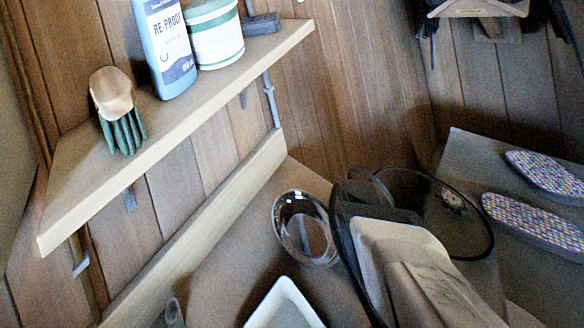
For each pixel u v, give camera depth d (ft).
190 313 1.442
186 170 1.743
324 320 1.219
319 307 1.267
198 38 1.383
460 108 4.188
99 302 1.385
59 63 1.370
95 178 0.869
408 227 0.610
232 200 1.848
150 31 1.192
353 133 2.999
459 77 4.102
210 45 1.355
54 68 1.356
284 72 2.397
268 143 2.100
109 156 0.965
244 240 1.699
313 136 2.565
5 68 1.178
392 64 3.768
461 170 2.564
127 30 1.594
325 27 2.850
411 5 4.407
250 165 1.972
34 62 1.310
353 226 0.654
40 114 1.267
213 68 1.378
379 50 3.562
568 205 2.038
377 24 3.594
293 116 2.422
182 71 1.248
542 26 3.224
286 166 2.120
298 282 1.388
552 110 3.325
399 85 3.847
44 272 1.262
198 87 1.241
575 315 1.574
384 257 0.503
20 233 1.223
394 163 3.545
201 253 1.673
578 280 1.689
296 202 1.753
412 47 4.272
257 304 1.367
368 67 3.341
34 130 1.286
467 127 4.169
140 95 1.438
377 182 1.140
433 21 3.636
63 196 0.843
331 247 1.443
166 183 1.655
